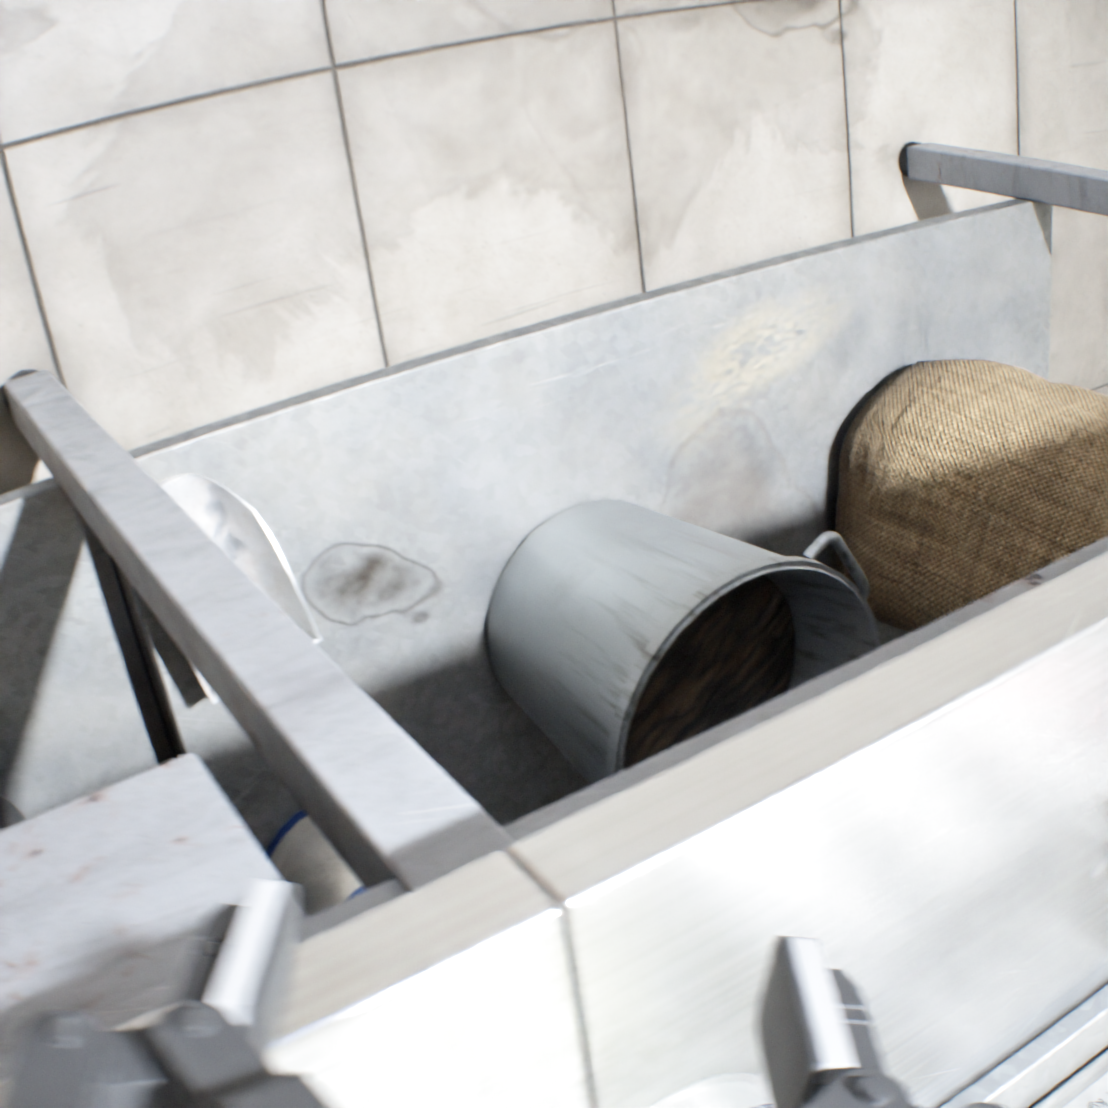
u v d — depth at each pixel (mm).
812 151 1382
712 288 1141
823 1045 198
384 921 364
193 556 669
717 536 1056
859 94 1383
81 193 1015
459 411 1060
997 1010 524
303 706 527
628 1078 408
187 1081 172
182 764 520
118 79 991
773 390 1225
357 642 1097
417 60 1117
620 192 1281
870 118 1405
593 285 1310
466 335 1259
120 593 1178
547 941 363
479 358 1050
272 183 1098
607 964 380
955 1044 516
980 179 1356
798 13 1300
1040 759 462
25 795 990
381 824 453
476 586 1137
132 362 1098
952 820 446
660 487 1200
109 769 1021
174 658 1014
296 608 1020
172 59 1007
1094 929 544
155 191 1047
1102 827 510
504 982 361
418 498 1073
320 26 1059
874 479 1233
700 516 1239
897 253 1238
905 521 1214
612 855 377
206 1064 176
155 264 1074
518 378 1076
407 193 1167
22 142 976
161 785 508
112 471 800
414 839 444
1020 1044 550
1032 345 1396
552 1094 392
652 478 1191
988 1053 536
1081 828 500
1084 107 1577
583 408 1122
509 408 1083
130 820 490
